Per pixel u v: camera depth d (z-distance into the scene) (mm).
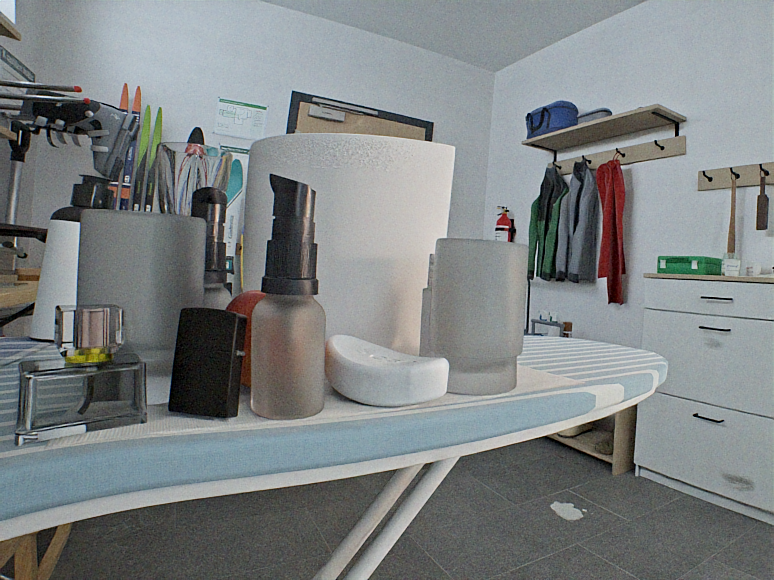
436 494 1936
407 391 285
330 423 248
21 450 162
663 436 2158
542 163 3363
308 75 2898
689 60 2479
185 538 1302
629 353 590
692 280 2095
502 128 3766
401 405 287
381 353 323
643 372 469
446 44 3388
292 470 223
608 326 2830
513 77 3698
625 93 2813
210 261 293
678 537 1690
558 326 2863
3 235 1158
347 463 243
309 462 228
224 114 2556
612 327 2807
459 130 3703
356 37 3098
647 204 2658
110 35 2121
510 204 3623
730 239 2213
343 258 401
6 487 148
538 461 2417
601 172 2767
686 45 2495
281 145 401
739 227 2239
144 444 179
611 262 2752
